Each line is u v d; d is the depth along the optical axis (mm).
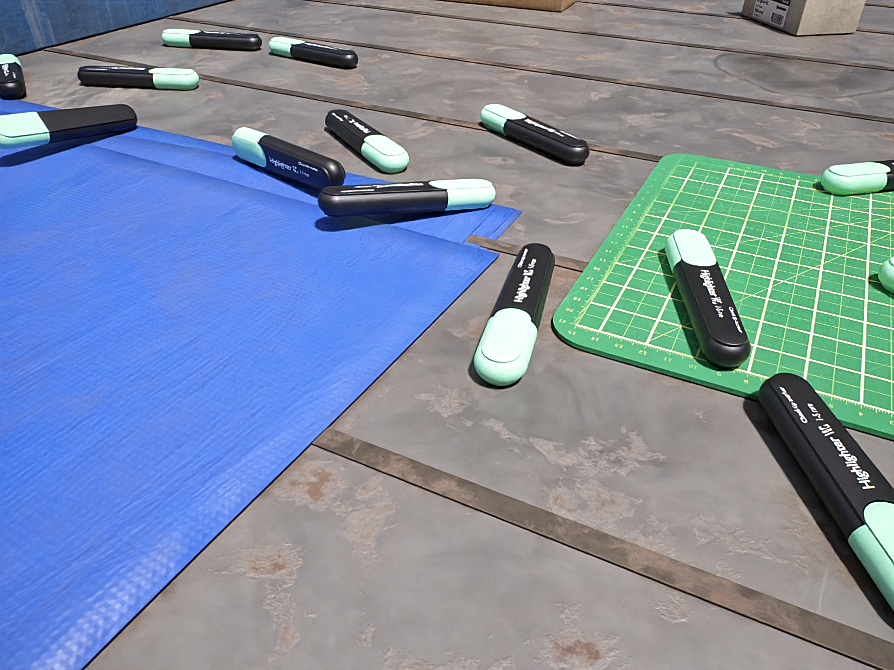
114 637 239
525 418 329
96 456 303
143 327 381
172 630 241
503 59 836
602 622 245
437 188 481
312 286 416
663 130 644
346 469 302
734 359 345
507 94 727
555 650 236
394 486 294
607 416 330
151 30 938
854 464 281
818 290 415
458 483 294
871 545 255
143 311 393
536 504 287
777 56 853
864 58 853
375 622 244
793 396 312
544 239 472
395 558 265
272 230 473
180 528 272
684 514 284
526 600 251
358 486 294
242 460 302
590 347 368
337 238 465
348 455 306
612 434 321
